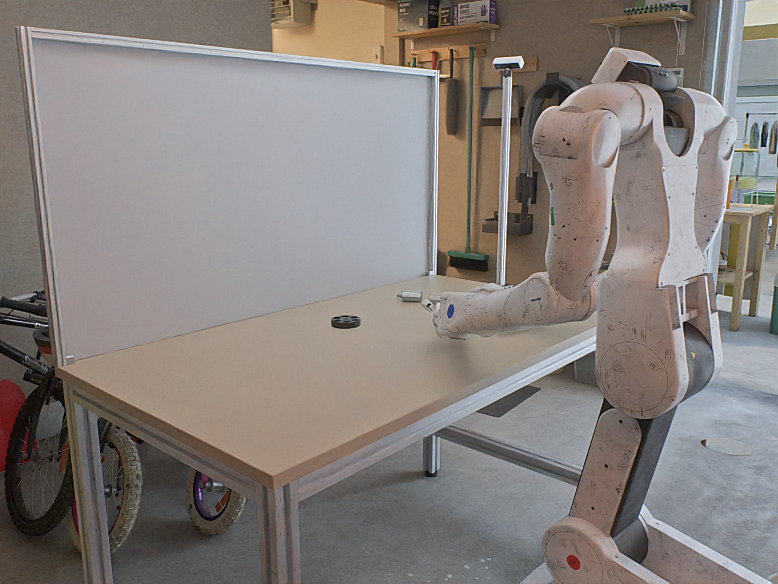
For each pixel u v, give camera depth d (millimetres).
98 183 1541
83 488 1558
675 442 2897
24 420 2395
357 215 2175
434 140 2379
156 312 1695
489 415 3179
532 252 3960
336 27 4657
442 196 4312
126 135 1573
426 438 2585
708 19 3161
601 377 1253
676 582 1386
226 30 3341
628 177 1185
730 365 3853
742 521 2307
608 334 1229
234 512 2147
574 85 3454
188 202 1718
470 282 2366
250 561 2098
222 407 1290
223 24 3324
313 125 1986
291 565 1107
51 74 1433
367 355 1590
